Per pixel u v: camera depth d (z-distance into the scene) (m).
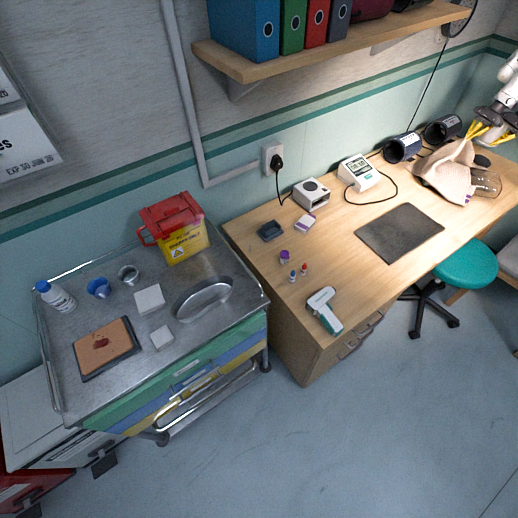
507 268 1.318
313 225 1.142
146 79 0.671
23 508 1.186
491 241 1.871
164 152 0.825
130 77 0.650
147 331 0.765
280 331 1.237
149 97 0.701
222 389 1.000
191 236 0.850
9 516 1.178
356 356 1.555
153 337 0.742
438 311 1.622
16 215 0.709
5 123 0.523
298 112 1.011
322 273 1.005
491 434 1.322
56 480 1.190
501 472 1.236
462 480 1.225
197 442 1.333
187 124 0.807
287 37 0.575
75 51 0.566
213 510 1.187
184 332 0.762
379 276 0.992
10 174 0.582
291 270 1.016
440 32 1.128
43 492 1.198
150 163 0.823
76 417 0.645
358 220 1.153
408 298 1.650
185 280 0.860
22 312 0.914
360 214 1.173
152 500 1.211
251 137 0.968
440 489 1.209
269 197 1.249
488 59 1.443
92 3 0.532
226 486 1.234
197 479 1.250
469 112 1.628
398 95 1.276
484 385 1.449
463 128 1.693
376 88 1.159
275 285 0.981
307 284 0.980
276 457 1.292
